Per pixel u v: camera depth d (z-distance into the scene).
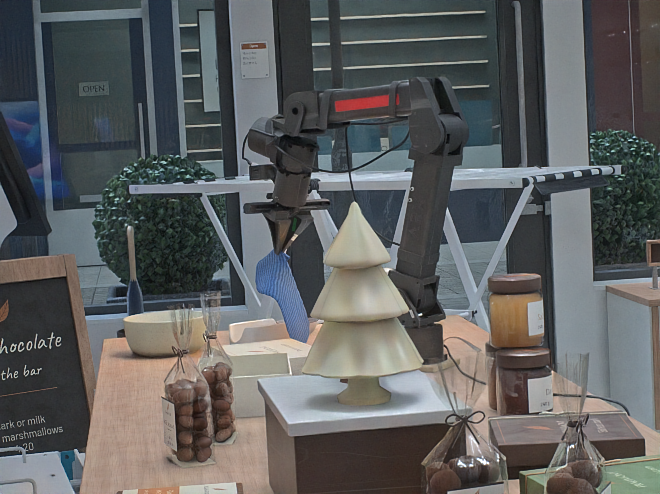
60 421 4.144
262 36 5.554
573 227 5.753
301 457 1.465
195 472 1.797
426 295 2.426
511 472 1.680
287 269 2.602
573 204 5.746
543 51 5.705
